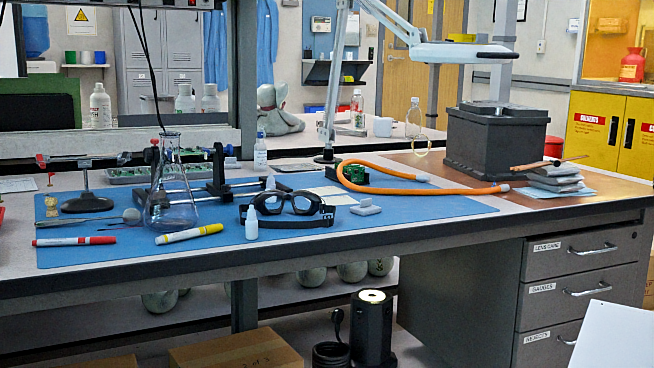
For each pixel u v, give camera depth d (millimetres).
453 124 1766
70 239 1029
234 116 1866
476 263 1586
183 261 1002
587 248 1502
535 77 5542
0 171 1662
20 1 1596
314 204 1234
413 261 1858
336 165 1568
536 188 1507
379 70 5851
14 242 1049
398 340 2017
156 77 4521
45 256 982
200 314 2171
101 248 1025
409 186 1522
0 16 1510
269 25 5215
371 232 1156
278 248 1074
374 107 5931
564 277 1489
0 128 1707
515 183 1591
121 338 2048
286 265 1162
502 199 1425
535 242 1418
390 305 1790
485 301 1565
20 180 1481
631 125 3964
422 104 6155
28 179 1491
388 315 1790
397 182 1562
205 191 1422
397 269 2649
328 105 1782
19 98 1713
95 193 1380
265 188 1443
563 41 5247
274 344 1684
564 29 5227
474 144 1647
